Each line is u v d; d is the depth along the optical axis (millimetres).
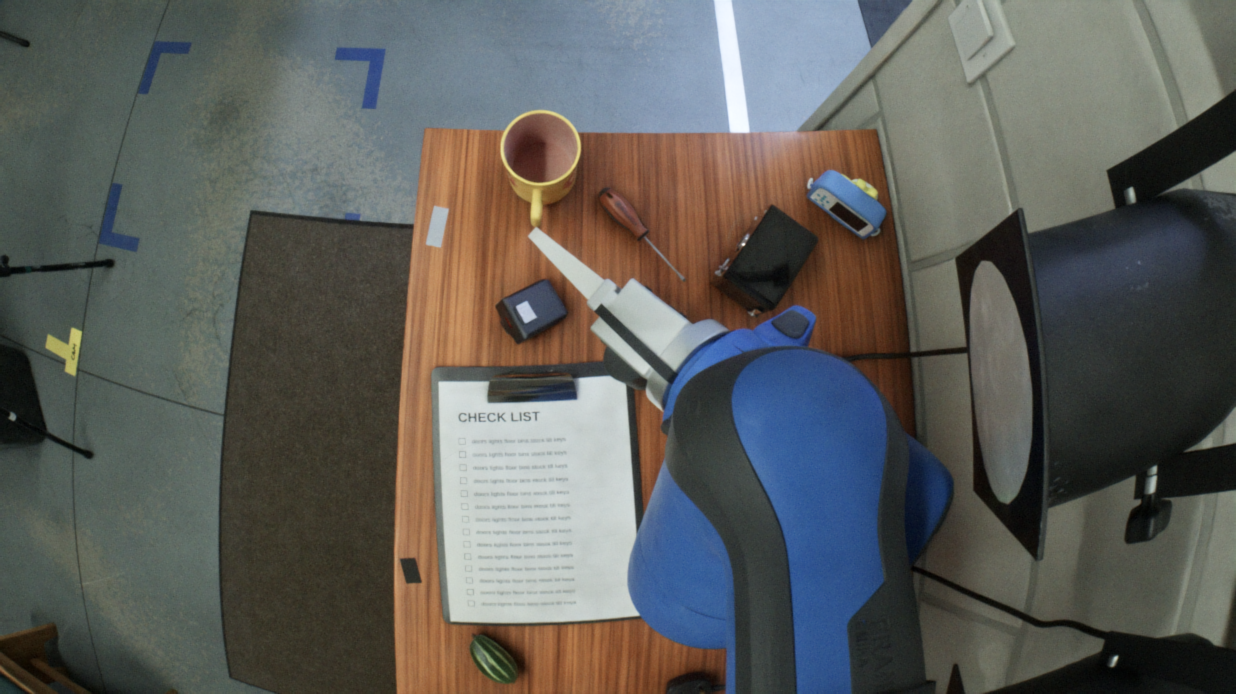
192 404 1256
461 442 563
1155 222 165
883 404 188
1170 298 134
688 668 413
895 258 671
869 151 748
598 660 424
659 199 719
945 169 610
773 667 98
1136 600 135
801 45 1864
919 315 620
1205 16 266
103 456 1123
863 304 644
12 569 770
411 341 625
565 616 455
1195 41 276
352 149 1668
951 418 507
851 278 661
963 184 571
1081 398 137
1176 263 142
